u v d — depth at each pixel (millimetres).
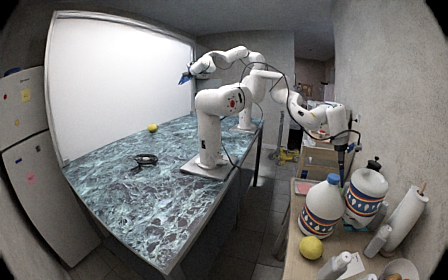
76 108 644
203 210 429
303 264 339
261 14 1764
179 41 1450
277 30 2312
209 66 982
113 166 640
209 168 624
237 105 541
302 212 479
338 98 1406
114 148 854
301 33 2236
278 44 2415
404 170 343
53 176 571
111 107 908
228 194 1473
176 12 1677
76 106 641
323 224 386
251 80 698
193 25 2271
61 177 636
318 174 1137
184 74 1024
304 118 504
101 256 809
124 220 354
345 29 923
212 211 500
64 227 592
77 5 617
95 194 431
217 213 1229
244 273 879
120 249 768
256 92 711
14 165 256
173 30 2245
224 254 1056
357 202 346
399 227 206
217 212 1241
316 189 421
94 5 820
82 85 648
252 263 961
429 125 175
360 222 335
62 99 534
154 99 1319
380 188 284
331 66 3419
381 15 312
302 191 693
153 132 1178
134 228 335
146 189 505
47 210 480
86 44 573
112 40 750
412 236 155
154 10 1487
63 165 565
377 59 542
